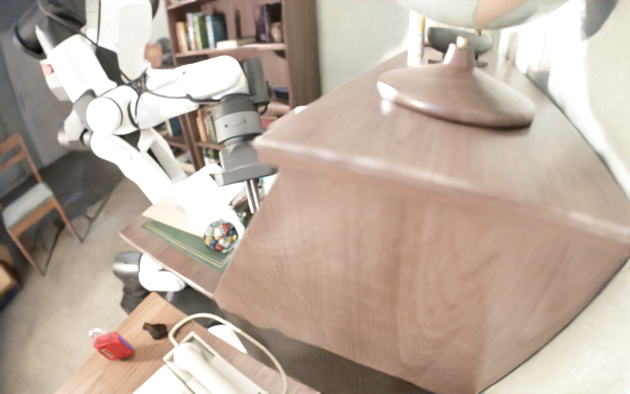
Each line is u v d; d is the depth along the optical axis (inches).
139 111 18.53
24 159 99.45
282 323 14.87
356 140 7.12
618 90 5.48
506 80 14.26
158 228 24.35
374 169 6.22
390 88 9.60
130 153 27.41
